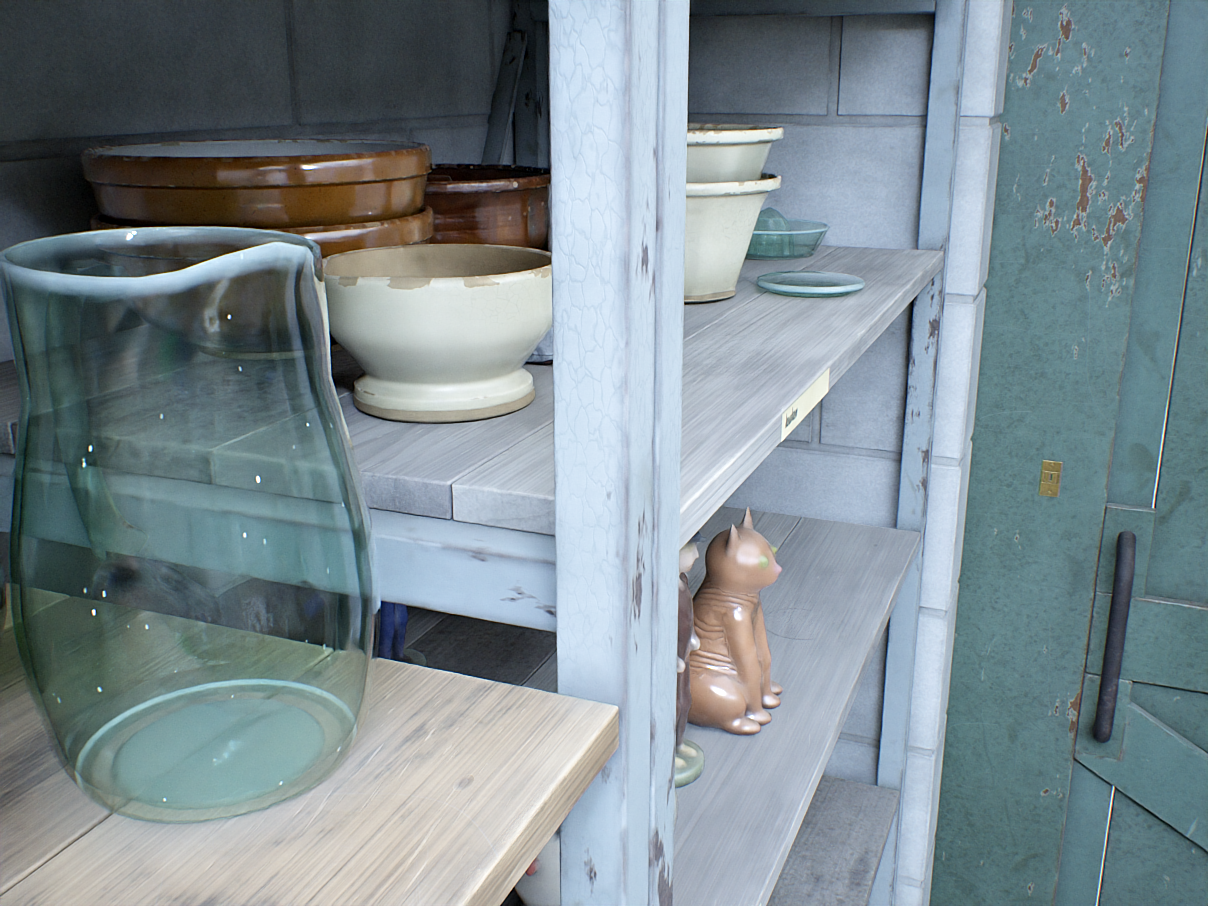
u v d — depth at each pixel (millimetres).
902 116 1379
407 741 472
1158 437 1523
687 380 784
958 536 1539
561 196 449
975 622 1664
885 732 1559
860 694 1596
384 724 485
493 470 605
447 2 1352
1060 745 1666
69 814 426
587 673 503
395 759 460
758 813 906
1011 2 1397
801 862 1428
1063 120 1451
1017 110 1467
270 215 760
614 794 515
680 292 507
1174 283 1468
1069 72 1434
